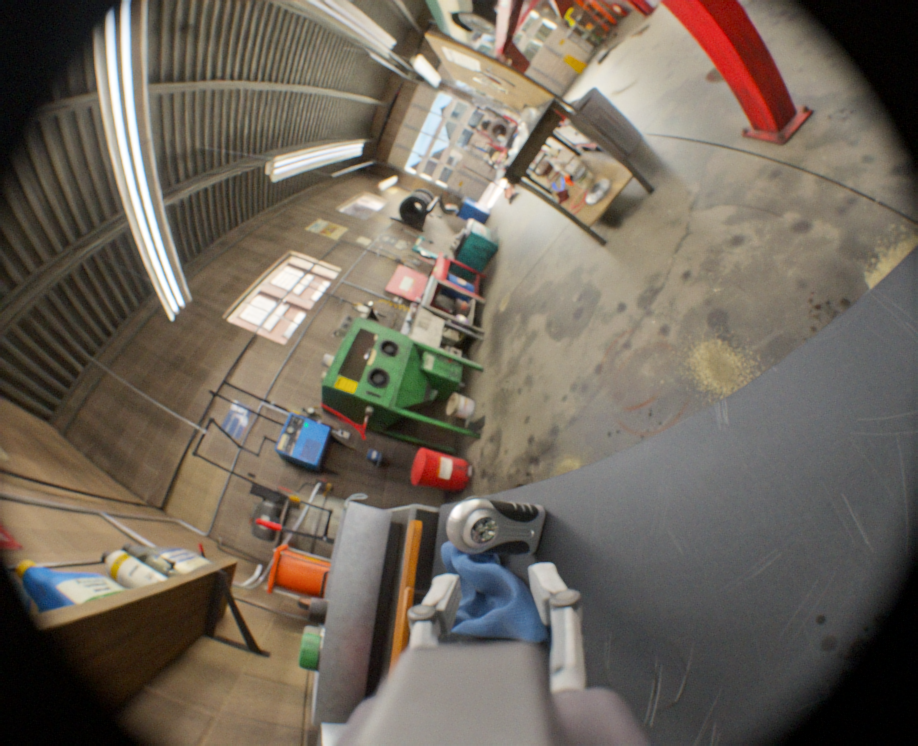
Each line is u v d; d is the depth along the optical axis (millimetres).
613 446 1024
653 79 1079
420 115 4981
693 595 76
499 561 248
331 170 4951
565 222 2174
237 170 2002
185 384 1651
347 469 2166
